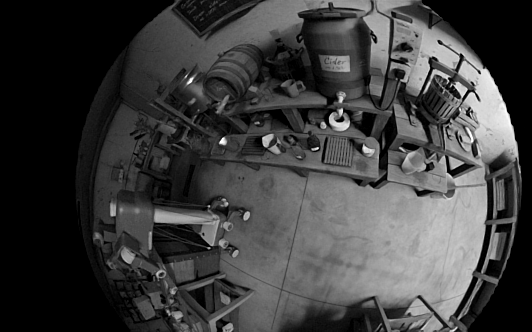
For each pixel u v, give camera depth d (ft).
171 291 1.871
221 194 5.320
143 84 1.944
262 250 4.308
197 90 2.277
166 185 6.750
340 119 3.079
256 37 1.720
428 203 3.049
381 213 3.520
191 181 6.266
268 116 3.749
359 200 3.794
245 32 1.521
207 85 1.869
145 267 1.157
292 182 4.502
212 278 3.809
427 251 2.715
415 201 3.229
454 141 1.461
